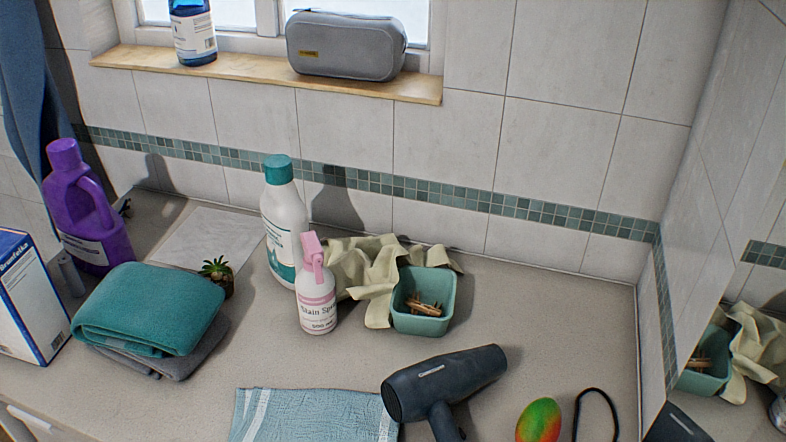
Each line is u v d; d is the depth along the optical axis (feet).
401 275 3.394
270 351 3.094
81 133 4.287
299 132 3.645
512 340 3.176
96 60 3.753
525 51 2.894
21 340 2.800
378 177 3.666
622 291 3.502
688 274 2.471
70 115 4.209
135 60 3.720
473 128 3.255
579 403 2.815
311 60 3.278
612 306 3.393
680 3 2.499
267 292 3.478
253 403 2.767
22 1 3.308
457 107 3.207
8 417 3.377
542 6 2.728
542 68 2.919
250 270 3.642
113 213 3.451
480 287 3.535
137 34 3.956
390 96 3.229
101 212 3.265
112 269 3.167
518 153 3.260
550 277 3.612
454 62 3.052
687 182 2.758
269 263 3.566
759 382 0.593
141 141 4.129
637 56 2.720
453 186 3.532
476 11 2.848
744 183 1.956
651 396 2.644
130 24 3.921
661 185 3.089
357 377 2.960
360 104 3.387
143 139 4.110
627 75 2.794
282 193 3.123
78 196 3.246
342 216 3.959
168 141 4.043
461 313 3.350
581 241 3.481
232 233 3.950
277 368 2.998
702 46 2.580
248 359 3.043
